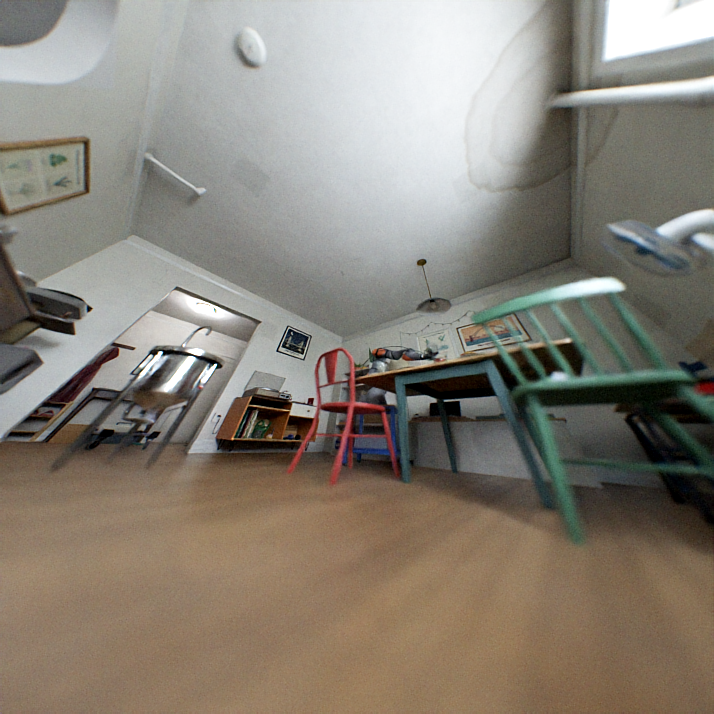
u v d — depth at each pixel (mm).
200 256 2460
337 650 187
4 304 881
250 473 1019
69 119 974
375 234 2099
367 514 533
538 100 1243
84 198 1373
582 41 987
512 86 1199
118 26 867
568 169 1543
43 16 1059
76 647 179
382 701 152
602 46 933
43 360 1479
